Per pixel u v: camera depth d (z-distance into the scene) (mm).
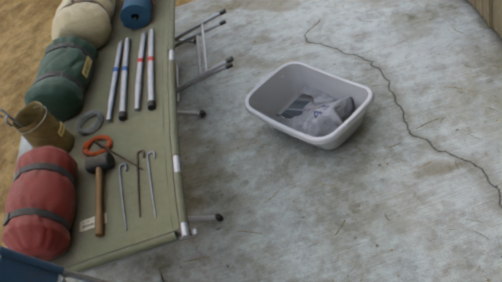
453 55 2334
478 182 1856
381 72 2272
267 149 1987
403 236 1712
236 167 1927
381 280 1600
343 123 1839
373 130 2040
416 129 2037
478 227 1729
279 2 2708
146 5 1908
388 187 1851
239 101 2181
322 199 1820
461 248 1676
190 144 2015
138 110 1596
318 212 1782
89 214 1306
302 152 1972
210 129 2071
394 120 2073
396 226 1739
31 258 916
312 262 1645
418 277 1606
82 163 1446
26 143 2046
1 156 1990
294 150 1980
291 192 1843
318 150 1977
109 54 1849
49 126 1371
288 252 1671
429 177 1877
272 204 1807
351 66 2307
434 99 2147
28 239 1067
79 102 1572
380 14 2575
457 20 2515
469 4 2607
